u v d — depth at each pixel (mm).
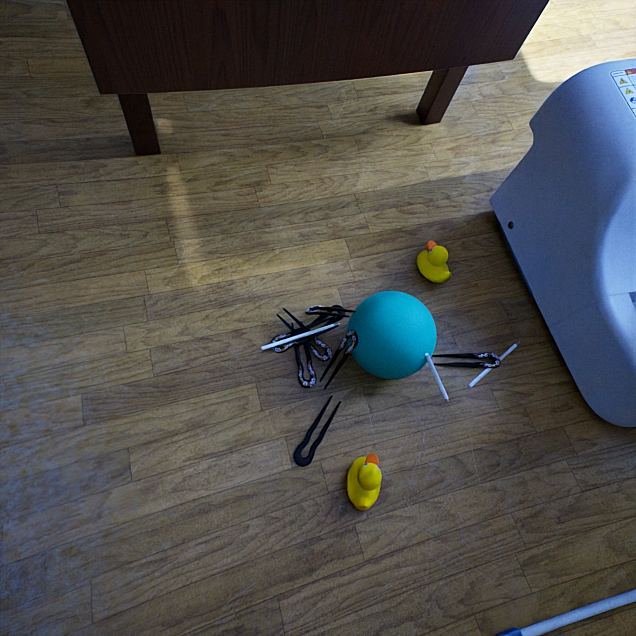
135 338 994
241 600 845
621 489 1029
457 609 892
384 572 895
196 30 835
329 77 993
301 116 1310
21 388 927
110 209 1105
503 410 1056
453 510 956
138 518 869
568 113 998
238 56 896
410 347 906
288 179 1220
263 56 909
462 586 908
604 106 960
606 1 1688
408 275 1160
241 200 1172
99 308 1009
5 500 855
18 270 1016
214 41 859
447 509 955
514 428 1044
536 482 1005
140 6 781
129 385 955
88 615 811
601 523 995
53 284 1015
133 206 1118
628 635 926
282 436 959
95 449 902
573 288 1038
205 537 872
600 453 1053
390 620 869
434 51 1018
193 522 878
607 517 1001
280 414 976
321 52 937
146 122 1093
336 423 986
